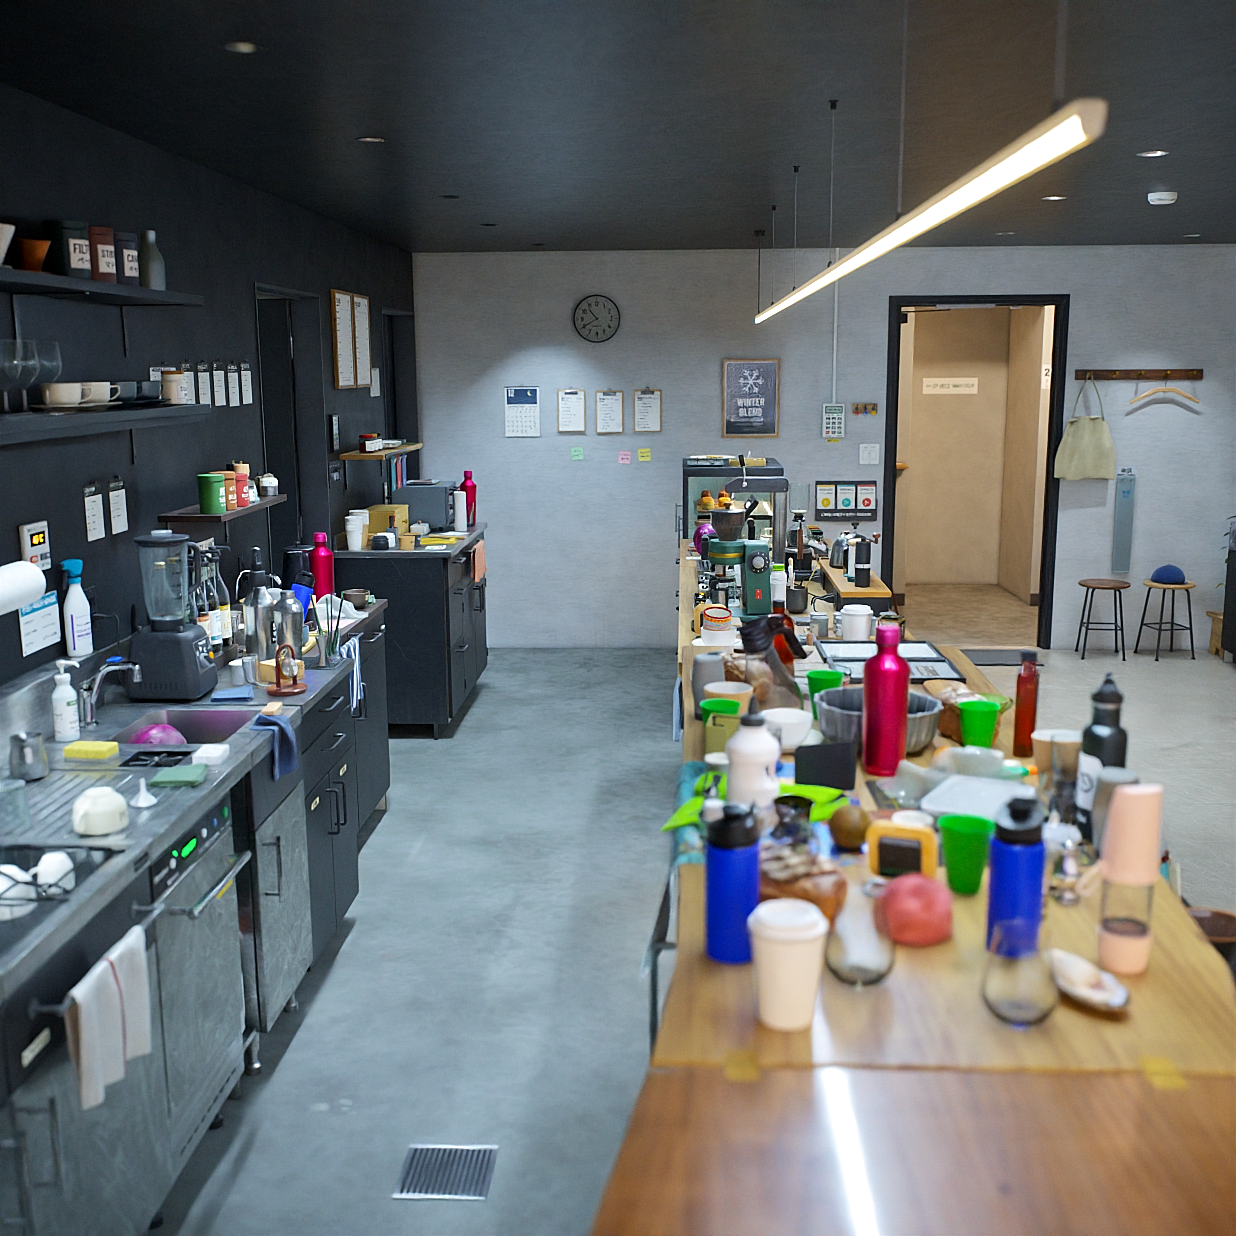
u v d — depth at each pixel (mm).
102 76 3146
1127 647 8310
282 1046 3521
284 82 3226
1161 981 1742
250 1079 3359
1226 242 7747
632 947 4105
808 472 8197
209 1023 2918
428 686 6350
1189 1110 1441
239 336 4927
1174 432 8050
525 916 4342
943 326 10451
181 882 2753
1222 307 7901
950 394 10546
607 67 3089
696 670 3007
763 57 2999
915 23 2708
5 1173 2035
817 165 4634
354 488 6659
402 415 8212
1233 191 5423
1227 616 7841
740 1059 1553
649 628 8427
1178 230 7019
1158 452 8077
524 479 8286
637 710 6925
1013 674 7668
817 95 3427
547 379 8163
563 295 8064
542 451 8248
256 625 4077
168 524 4240
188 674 3636
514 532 8351
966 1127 1412
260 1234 2758
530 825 5202
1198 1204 1280
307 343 6017
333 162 4490
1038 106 3595
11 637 3257
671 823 2368
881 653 2582
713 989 1728
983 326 10437
